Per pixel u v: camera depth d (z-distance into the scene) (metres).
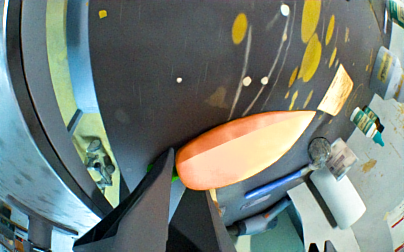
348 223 0.188
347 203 0.219
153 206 0.057
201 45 0.072
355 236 0.189
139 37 0.061
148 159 0.117
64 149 0.105
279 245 0.445
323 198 0.311
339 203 0.241
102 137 1.138
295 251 0.407
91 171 1.372
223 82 0.090
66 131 0.111
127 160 0.112
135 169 0.122
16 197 0.087
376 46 0.096
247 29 0.070
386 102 0.165
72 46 0.418
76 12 0.334
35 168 0.071
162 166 0.089
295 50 0.085
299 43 0.081
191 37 0.068
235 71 0.086
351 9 0.058
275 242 0.460
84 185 0.139
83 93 0.569
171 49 0.069
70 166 0.113
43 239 0.106
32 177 0.075
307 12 0.065
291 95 0.113
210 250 0.069
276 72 0.094
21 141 0.053
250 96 0.102
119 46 0.060
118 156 0.107
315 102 0.130
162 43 0.066
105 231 0.071
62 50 0.606
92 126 1.041
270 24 0.070
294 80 0.103
